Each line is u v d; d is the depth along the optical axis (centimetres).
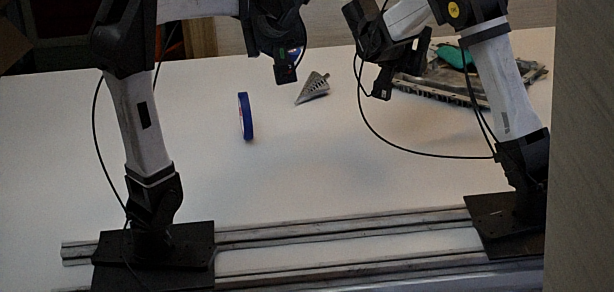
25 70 436.6
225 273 168.9
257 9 166.7
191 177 203.8
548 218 81.5
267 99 232.9
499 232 171.6
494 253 168.1
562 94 74.5
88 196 199.7
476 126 215.2
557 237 79.3
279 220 187.9
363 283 169.3
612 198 65.1
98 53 155.8
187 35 292.7
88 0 396.1
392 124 218.4
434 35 280.1
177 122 225.5
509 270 170.0
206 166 207.3
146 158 162.6
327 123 220.6
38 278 176.4
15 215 195.2
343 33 278.2
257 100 232.8
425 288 169.2
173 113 229.6
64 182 205.2
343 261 169.8
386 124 218.5
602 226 67.7
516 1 277.2
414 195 192.6
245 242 180.0
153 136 162.3
